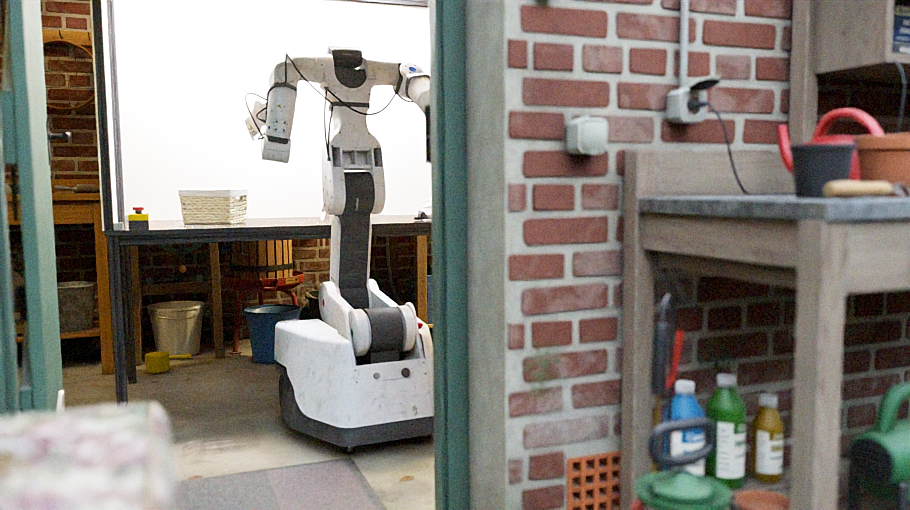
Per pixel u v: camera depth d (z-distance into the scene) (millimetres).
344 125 2698
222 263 4313
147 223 2713
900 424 1451
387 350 2524
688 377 1784
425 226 3044
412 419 2480
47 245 1958
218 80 3476
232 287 3981
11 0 1521
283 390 2825
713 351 1805
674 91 1677
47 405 1611
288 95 2595
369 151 2741
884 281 1222
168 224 3046
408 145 3828
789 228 1243
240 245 3933
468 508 1842
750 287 1829
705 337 1796
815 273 1181
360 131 2722
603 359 1695
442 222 1770
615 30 1637
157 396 3203
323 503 2091
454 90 1737
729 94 1756
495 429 1676
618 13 1633
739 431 1643
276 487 2205
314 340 2542
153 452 691
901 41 1689
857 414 1998
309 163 3658
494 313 1654
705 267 1496
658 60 1678
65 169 3981
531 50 1569
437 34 1726
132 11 3324
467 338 1802
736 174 1648
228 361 3836
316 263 4506
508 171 1574
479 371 1749
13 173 1921
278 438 2653
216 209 3021
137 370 3663
